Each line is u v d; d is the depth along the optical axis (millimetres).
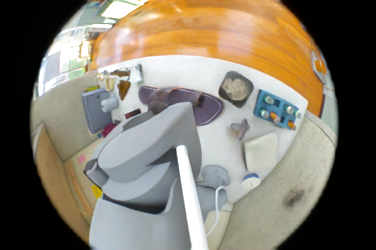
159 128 59
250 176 245
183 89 250
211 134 273
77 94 361
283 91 139
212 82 218
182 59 224
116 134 71
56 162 155
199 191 238
